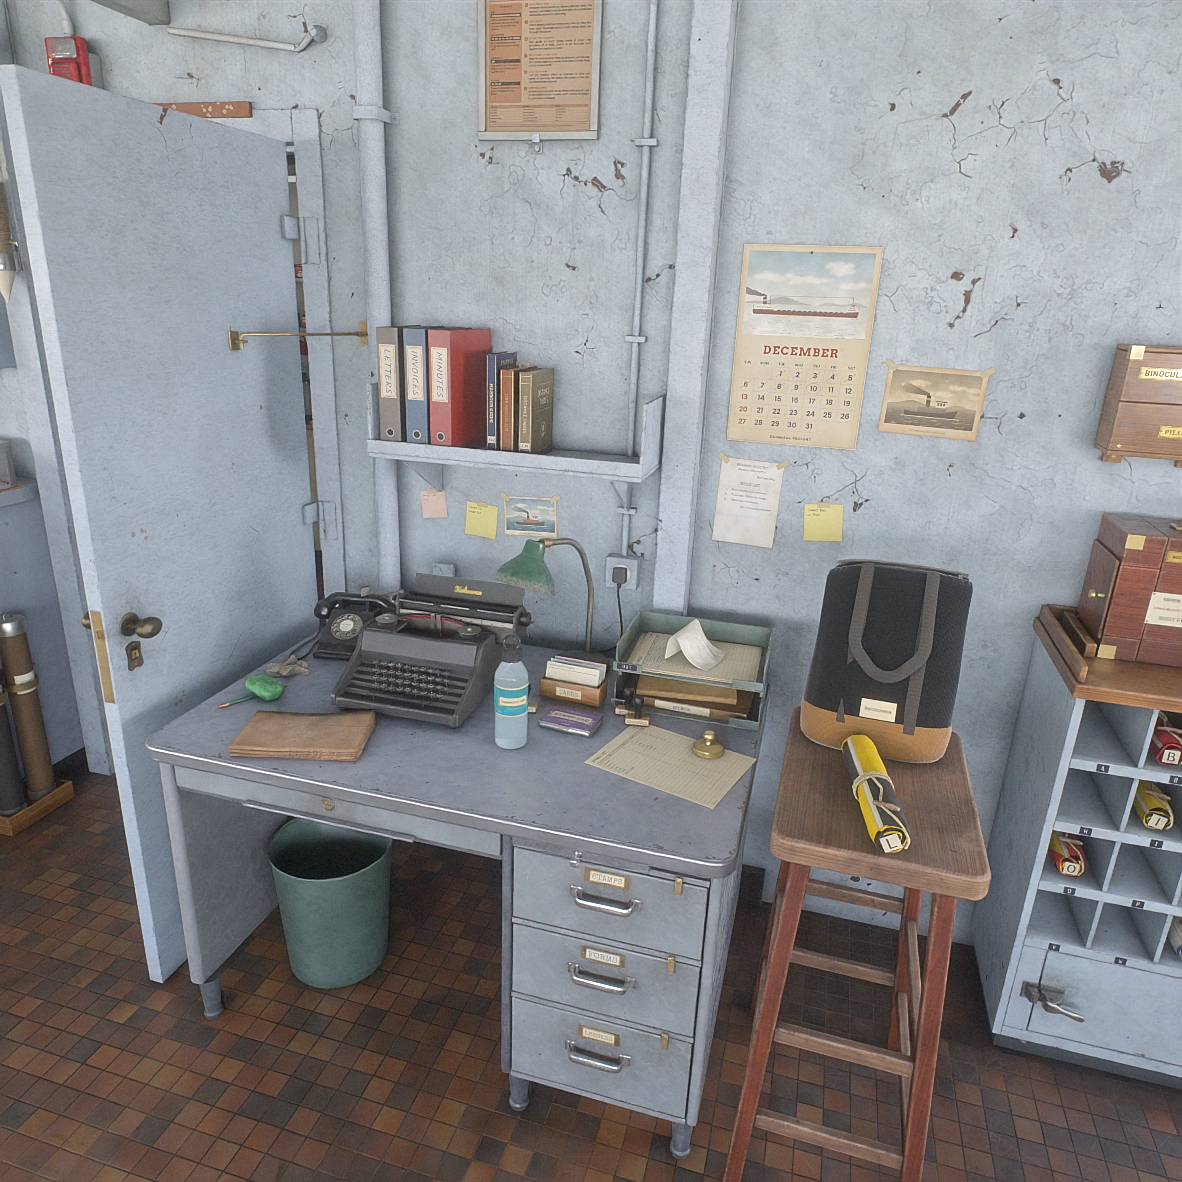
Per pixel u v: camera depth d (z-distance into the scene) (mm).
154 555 1857
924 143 1762
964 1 1671
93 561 1705
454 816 1532
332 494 2408
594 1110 1791
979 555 1982
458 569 2378
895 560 2038
